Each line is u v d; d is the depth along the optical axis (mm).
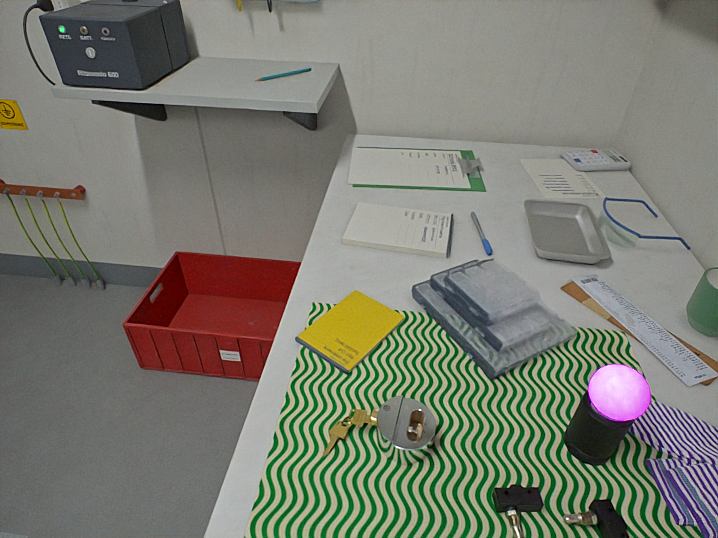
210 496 1258
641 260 893
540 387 652
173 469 1316
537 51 1212
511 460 566
